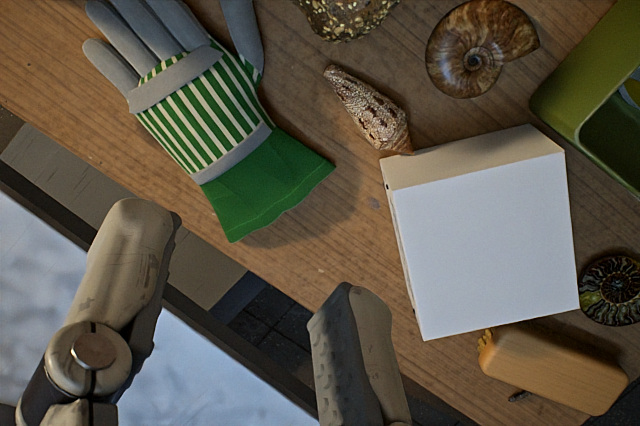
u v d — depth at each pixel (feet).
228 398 2.211
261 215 1.940
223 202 1.905
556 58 1.867
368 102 1.814
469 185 1.703
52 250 1.978
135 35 1.738
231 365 2.158
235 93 1.745
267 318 5.448
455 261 1.792
